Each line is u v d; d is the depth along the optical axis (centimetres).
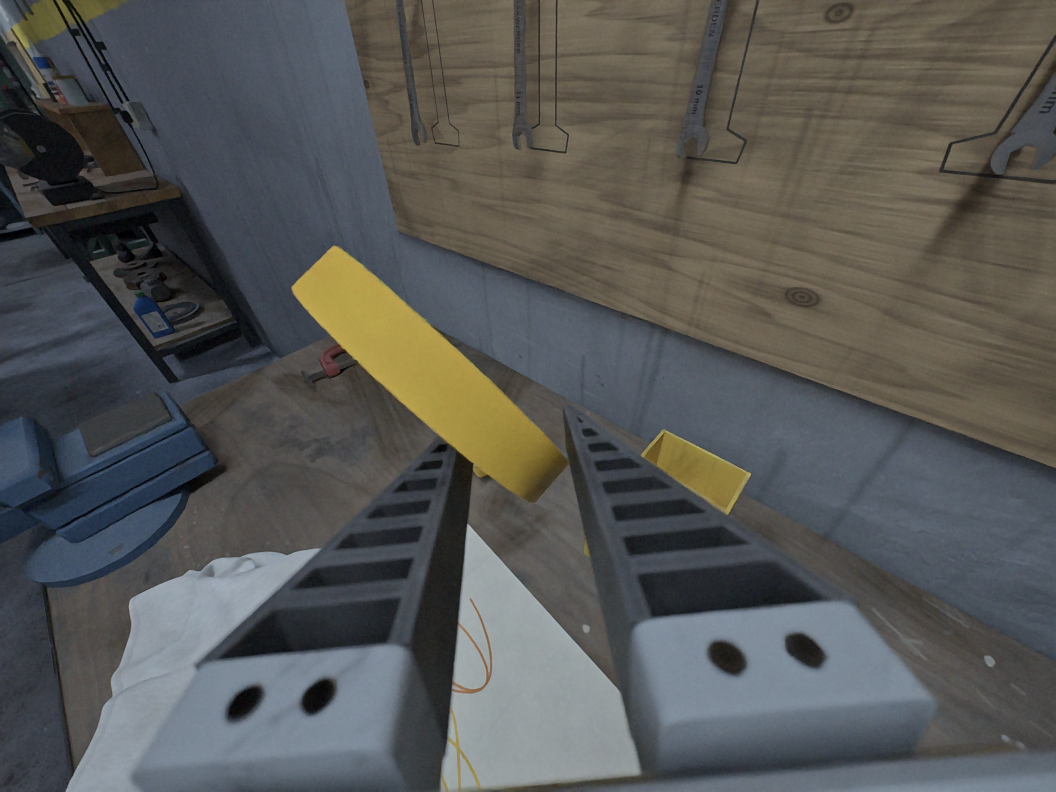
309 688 5.3
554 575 45.0
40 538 48.1
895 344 32.1
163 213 262.0
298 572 7.3
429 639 6.7
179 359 241.6
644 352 52.3
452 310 79.3
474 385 9.7
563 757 33.5
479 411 9.8
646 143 37.3
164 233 306.3
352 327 9.6
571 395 67.1
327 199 92.2
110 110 207.0
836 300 33.3
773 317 37.4
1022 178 23.9
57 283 335.9
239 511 53.2
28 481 40.3
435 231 66.4
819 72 27.5
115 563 47.3
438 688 6.9
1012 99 22.8
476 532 49.4
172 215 242.7
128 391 220.0
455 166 55.7
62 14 167.0
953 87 24.0
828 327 34.7
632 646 5.8
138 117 162.7
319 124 78.4
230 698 5.3
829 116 28.2
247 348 247.5
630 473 9.1
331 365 73.3
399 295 91.6
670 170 37.1
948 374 30.8
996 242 25.9
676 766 5.0
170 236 292.6
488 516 51.0
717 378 47.0
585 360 60.6
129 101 161.4
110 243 334.4
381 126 62.3
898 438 37.3
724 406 48.2
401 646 5.8
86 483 45.3
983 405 30.3
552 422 63.1
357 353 9.4
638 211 41.1
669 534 7.4
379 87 58.2
